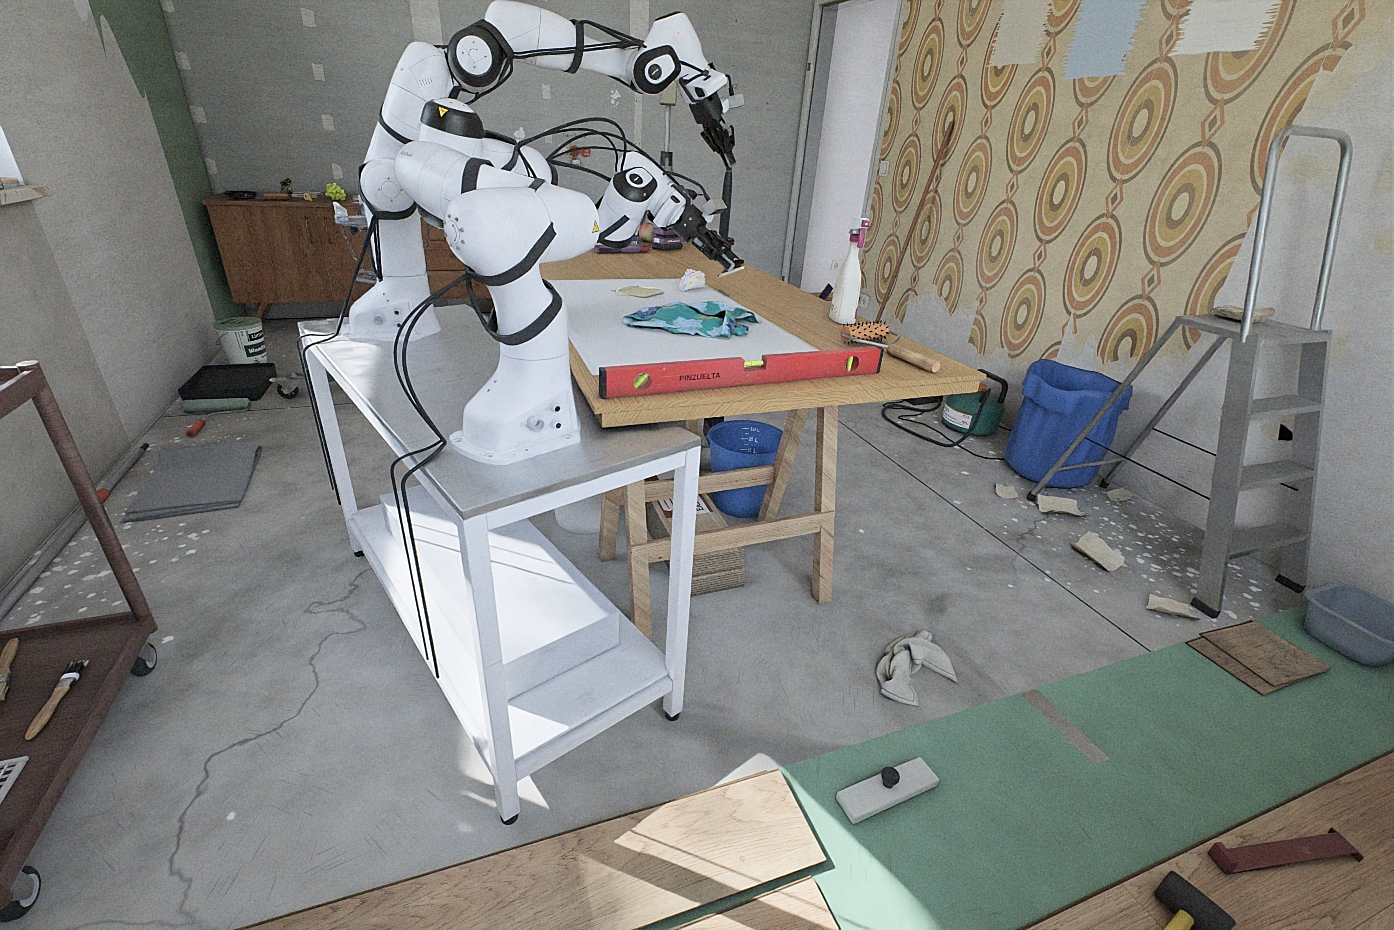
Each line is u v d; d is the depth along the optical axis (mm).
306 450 2438
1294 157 1937
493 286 921
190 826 1143
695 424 2708
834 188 4905
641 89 1449
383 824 1167
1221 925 1040
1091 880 1152
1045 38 2664
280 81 3423
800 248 4874
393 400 1159
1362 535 1888
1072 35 2552
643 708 1439
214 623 1595
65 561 1773
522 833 1168
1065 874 1158
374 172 1284
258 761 1265
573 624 1314
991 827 1231
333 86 3511
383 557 1637
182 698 1388
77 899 1029
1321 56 1851
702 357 1330
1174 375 2335
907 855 1172
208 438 2477
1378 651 1667
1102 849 1205
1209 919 1050
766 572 1921
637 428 1114
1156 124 2294
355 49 3472
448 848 1136
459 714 1241
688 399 1116
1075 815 1264
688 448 1084
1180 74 2203
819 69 4310
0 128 1872
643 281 1980
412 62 1289
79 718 1186
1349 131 1814
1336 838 1230
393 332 1483
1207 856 1198
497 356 1414
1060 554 2106
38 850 1092
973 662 1632
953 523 2242
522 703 1249
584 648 1336
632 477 1027
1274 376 2048
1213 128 2128
